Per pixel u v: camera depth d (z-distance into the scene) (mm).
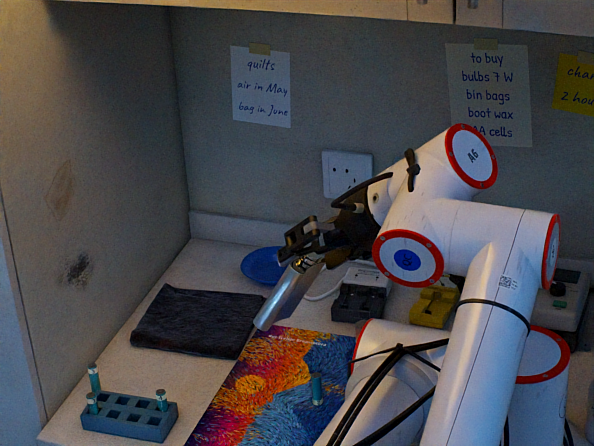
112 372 1822
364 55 1882
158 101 1963
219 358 1839
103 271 1849
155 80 1943
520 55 1796
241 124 2016
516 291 1232
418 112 1900
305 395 1749
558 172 1870
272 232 2087
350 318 1890
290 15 1889
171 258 2085
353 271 1968
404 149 1940
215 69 1981
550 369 1419
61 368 1754
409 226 1280
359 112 1934
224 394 1761
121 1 1543
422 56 1851
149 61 1914
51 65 1629
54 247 1697
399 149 1943
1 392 1710
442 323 1863
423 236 1273
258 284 2009
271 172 2043
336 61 1903
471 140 1379
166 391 1776
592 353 1792
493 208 1286
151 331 1878
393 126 1926
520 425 1434
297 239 1489
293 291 1555
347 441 1307
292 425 1693
